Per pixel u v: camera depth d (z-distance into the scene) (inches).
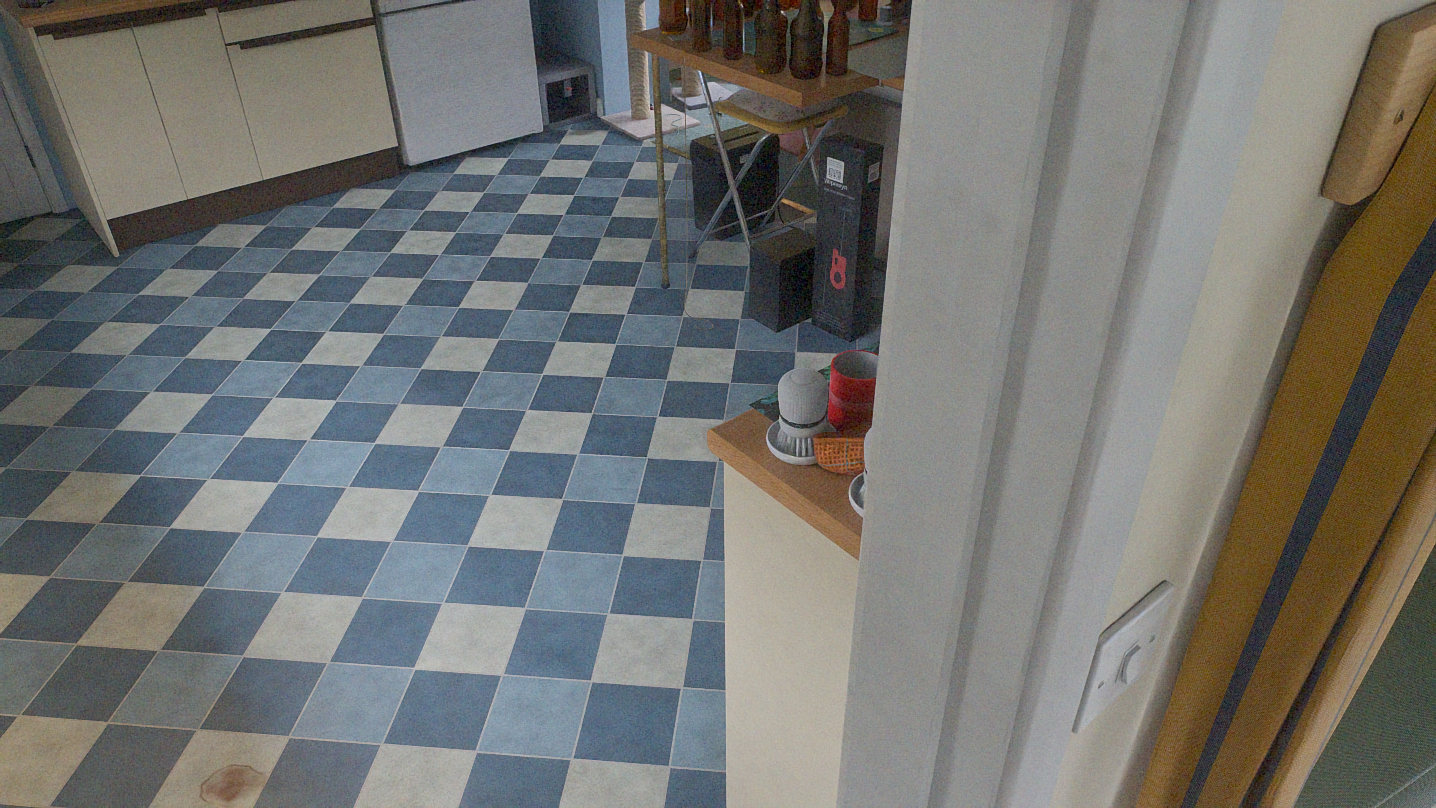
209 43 151.39
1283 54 17.55
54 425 120.01
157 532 104.43
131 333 137.29
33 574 99.56
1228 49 15.15
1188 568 27.82
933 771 27.06
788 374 53.75
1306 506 25.84
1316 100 19.34
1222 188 17.03
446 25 173.71
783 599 59.25
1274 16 15.50
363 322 139.16
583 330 136.89
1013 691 23.26
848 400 55.93
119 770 81.24
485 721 84.81
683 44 121.36
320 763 81.61
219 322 139.51
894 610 25.72
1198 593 29.65
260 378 127.92
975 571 22.74
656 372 128.25
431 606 95.59
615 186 176.91
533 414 120.99
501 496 108.64
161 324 139.20
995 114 17.25
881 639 26.66
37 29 137.96
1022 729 23.89
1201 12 14.70
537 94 190.69
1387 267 22.09
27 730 84.48
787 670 62.07
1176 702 30.58
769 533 57.71
